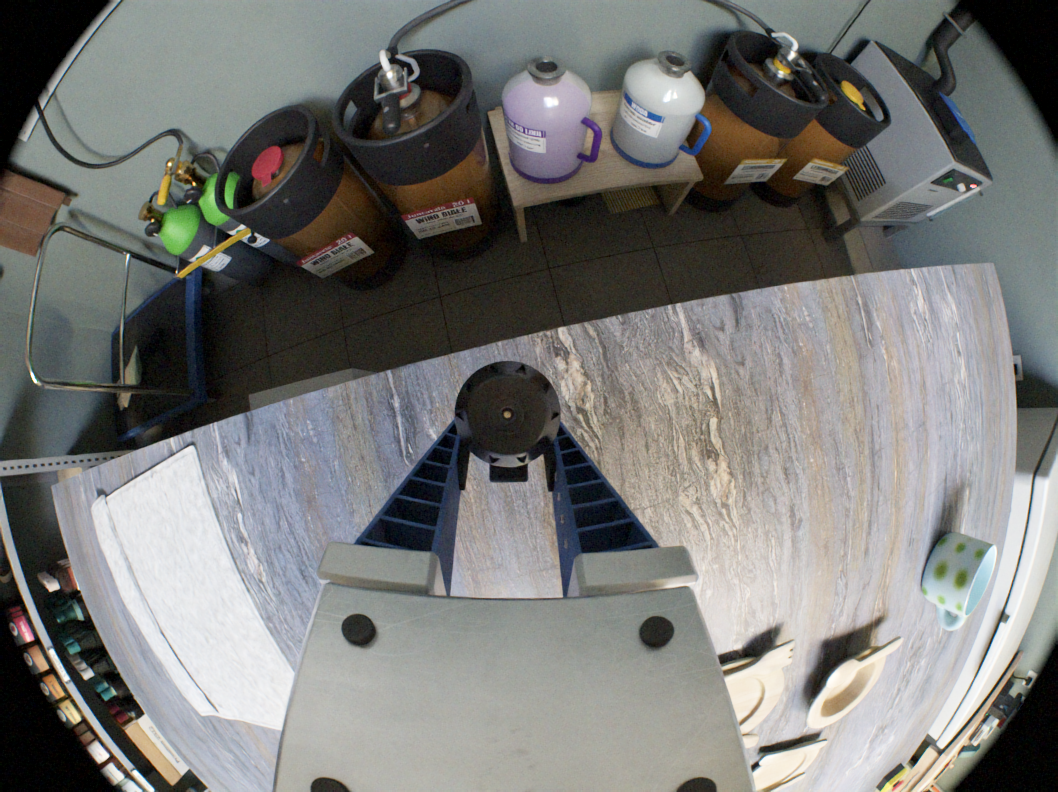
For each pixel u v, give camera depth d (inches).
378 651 2.04
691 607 2.47
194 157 20.15
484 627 2.33
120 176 15.61
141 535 10.39
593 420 10.31
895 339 10.14
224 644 10.18
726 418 10.23
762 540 10.10
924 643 9.55
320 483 10.42
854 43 17.79
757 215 41.07
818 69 19.37
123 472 10.66
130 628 10.49
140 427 35.54
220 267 32.84
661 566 3.18
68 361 26.12
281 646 10.30
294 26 14.33
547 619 2.42
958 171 14.97
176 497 10.37
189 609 10.25
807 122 21.23
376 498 10.37
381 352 41.51
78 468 20.29
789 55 16.88
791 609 9.99
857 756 9.29
